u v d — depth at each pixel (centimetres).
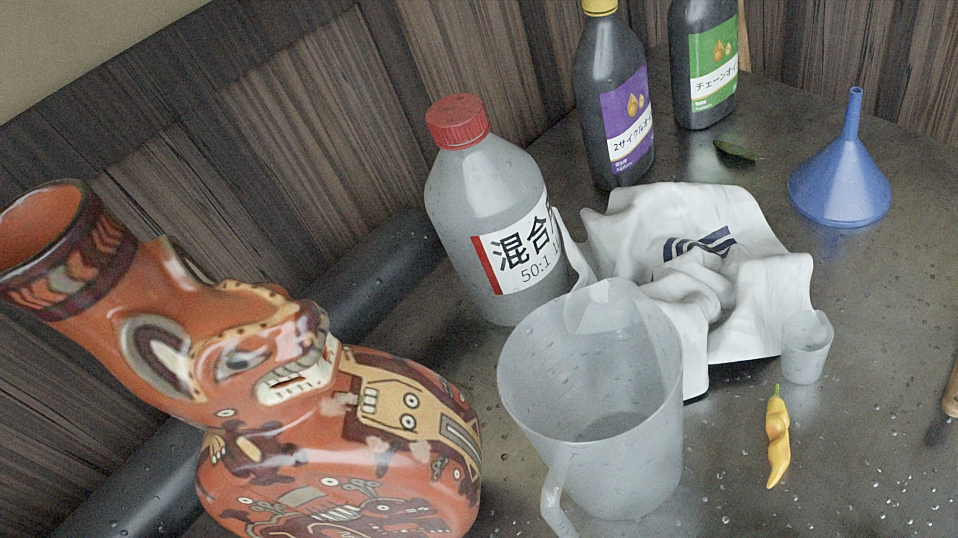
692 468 52.2
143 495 39.6
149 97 37.8
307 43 46.0
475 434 43.0
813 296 60.9
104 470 46.7
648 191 58.9
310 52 46.6
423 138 60.4
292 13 43.2
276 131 47.5
